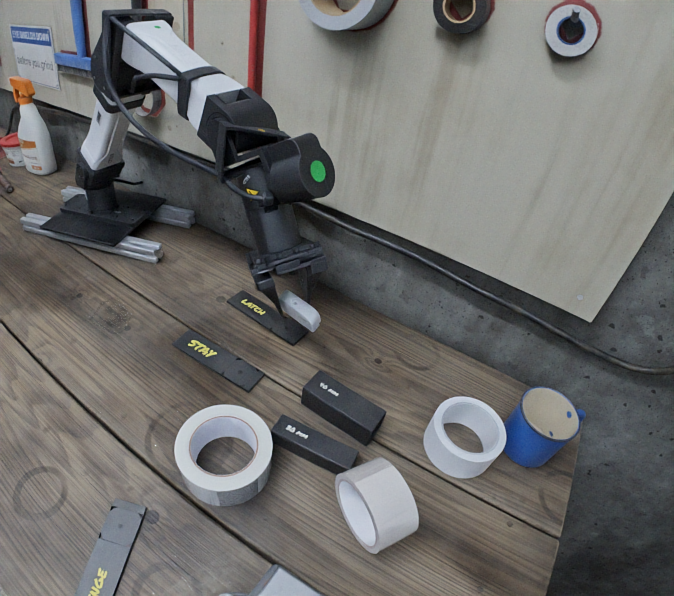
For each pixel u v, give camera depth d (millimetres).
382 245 640
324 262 486
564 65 383
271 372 609
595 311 505
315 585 395
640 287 472
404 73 482
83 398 527
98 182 758
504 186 492
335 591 392
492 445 514
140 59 475
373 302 741
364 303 755
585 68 372
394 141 540
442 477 512
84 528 399
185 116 471
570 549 805
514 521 467
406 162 547
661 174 381
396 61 479
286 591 310
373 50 486
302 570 405
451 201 542
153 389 558
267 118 460
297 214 729
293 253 487
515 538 450
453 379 639
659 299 464
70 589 348
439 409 533
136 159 902
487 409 541
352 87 528
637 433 575
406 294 692
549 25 356
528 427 491
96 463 461
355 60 505
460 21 396
